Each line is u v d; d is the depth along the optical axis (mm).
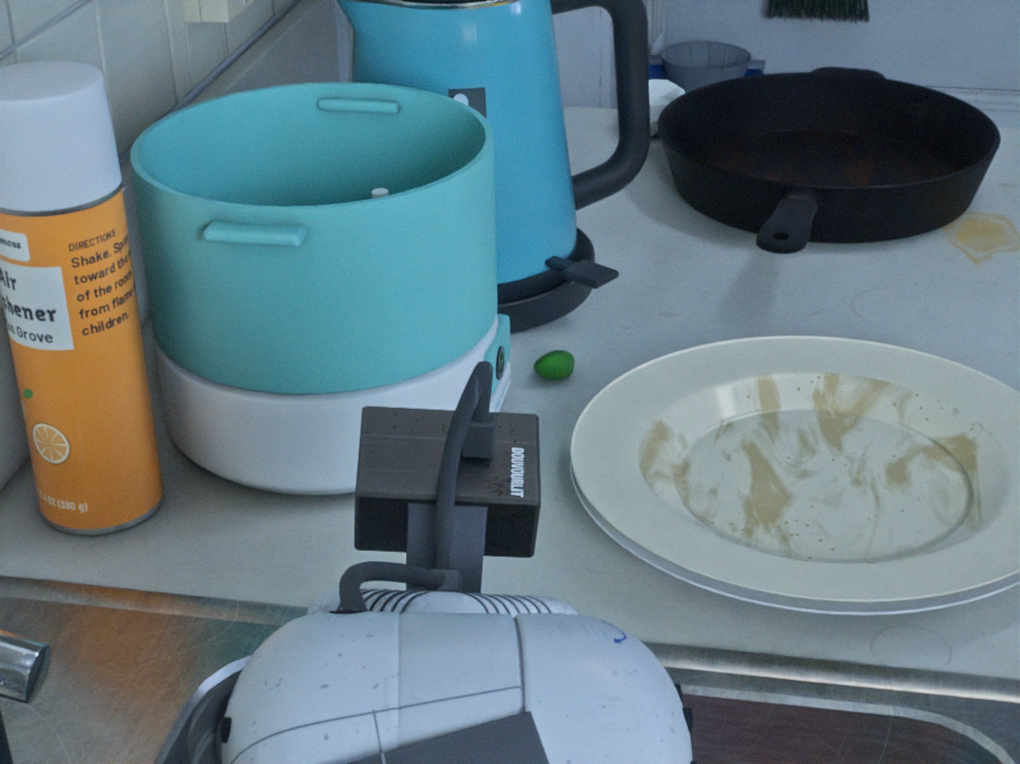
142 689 759
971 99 3775
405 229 835
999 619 799
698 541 813
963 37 3728
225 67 1277
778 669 763
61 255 798
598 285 1050
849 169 1307
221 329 855
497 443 605
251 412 873
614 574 837
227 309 847
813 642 786
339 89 981
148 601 816
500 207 1048
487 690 353
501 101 1024
